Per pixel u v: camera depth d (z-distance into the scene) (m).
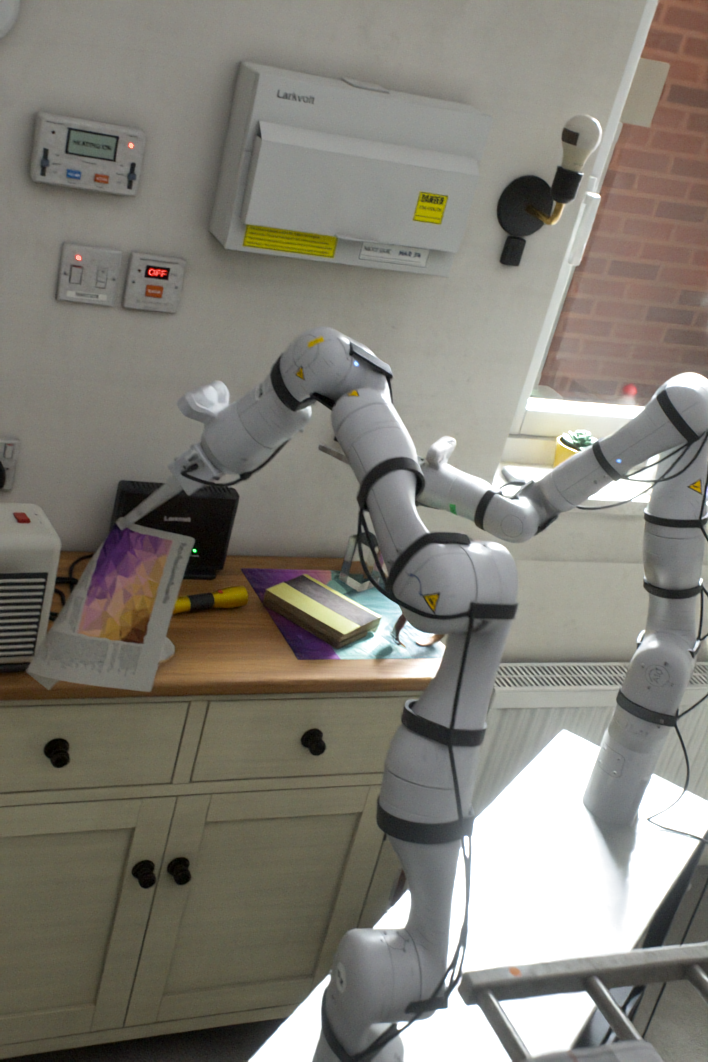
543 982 0.893
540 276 2.406
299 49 2.063
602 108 2.297
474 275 2.356
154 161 2.060
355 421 1.456
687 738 2.956
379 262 2.177
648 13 2.396
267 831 2.272
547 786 2.379
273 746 2.179
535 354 2.644
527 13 2.170
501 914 2.049
